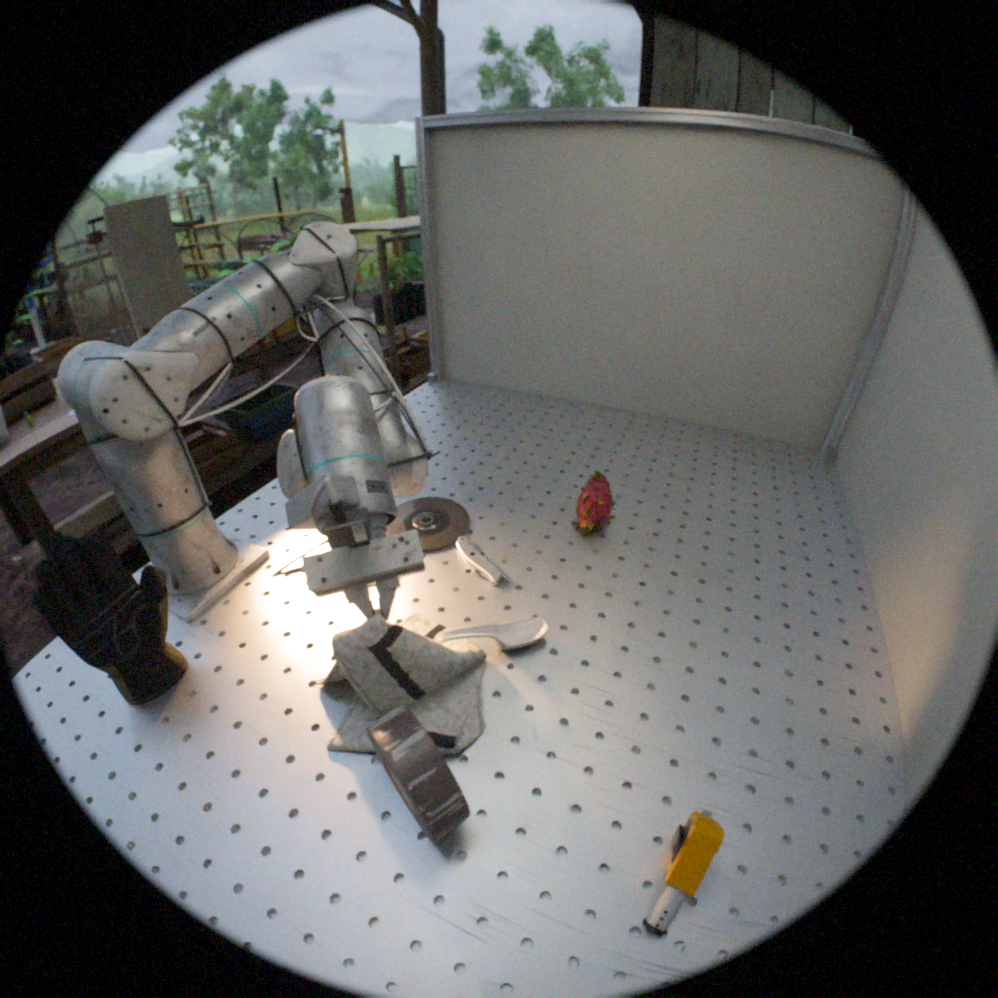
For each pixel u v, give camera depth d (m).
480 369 1.544
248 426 2.332
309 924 0.395
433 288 1.427
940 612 0.550
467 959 0.378
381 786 0.523
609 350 1.326
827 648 0.680
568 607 0.759
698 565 0.842
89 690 0.597
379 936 0.392
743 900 0.410
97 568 0.501
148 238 1.418
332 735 0.565
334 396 0.541
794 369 1.137
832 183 0.875
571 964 0.380
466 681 0.630
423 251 1.361
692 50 1.497
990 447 0.501
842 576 0.812
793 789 0.507
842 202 0.888
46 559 0.456
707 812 0.499
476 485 1.059
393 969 0.365
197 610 0.725
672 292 1.167
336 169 19.420
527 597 0.777
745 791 0.511
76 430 1.374
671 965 0.362
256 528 0.923
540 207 1.183
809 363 1.113
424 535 0.898
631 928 0.407
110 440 0.600
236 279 0.634
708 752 0.555
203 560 0.752
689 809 0.498
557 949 0.386
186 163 21.150
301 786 0.518
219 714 0.588
